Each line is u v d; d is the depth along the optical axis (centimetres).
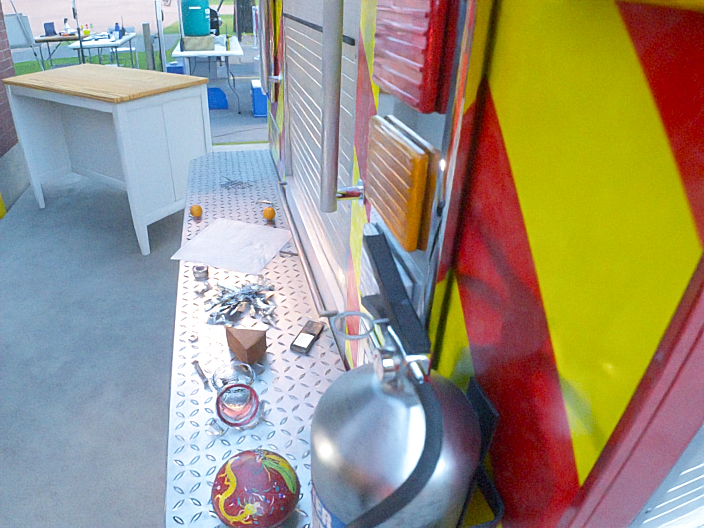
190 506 82.0
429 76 43.6
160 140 245.2
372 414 42.1
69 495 135.2
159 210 259.0
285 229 177.7
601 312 31.7
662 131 25.3
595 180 31.0
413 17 44.2
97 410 165.4
